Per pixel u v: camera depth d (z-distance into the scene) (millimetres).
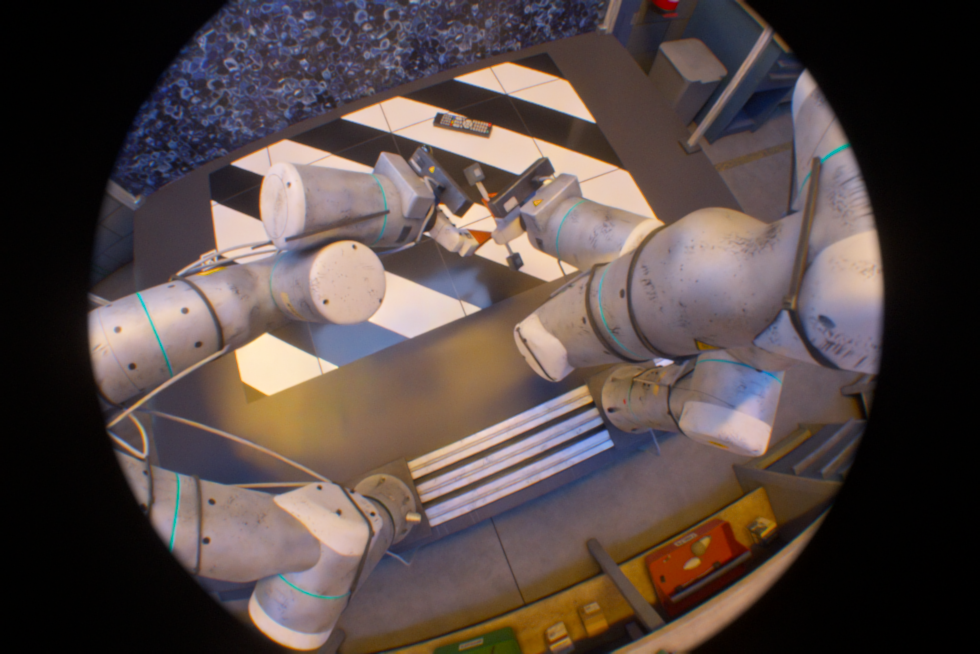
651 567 1326
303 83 983
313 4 783
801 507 1174
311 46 889
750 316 186
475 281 950
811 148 160
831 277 130
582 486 1607
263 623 343
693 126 2154
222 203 1027
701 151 1063
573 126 1084
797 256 150
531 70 1151
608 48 1185
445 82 1138
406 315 926
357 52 967
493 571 1511
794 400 1690
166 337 319
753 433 399
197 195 1039
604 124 1088
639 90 1129
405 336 911
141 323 302
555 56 1171
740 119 2094
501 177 1035
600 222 440
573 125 1085
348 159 1059
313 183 354
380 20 904
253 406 866
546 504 1588
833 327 132
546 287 945
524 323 475
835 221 133
